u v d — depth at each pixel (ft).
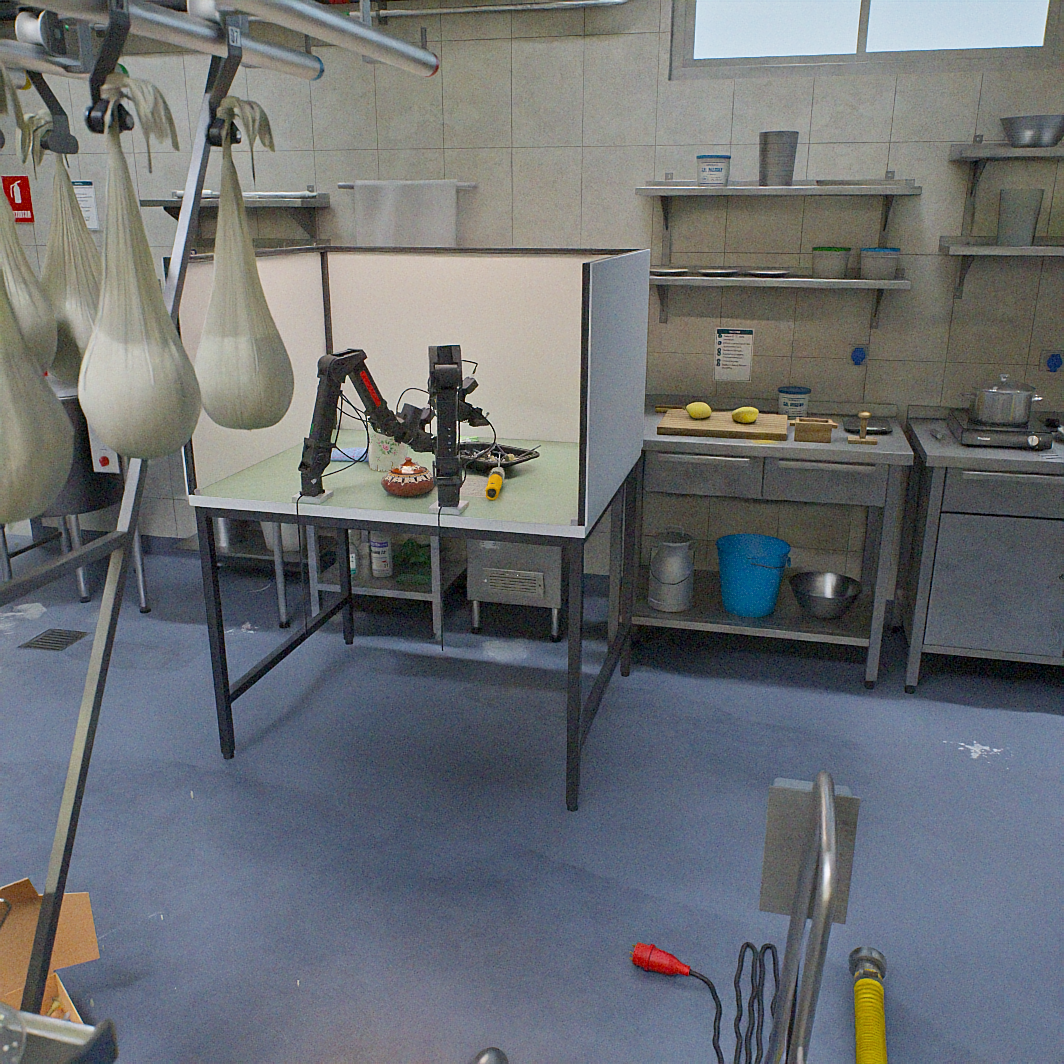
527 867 8.816
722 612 12.690
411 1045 6.938
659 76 12.558
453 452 8.973
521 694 11.962
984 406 11.514
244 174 14.274
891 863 8.874
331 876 8.695
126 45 14.133
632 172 12.978
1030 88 11.625
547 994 7.389
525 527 8.836
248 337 5.235
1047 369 12.351
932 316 12.611
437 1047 6.921
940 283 12.476
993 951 7.822
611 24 12.515
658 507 14.242
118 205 4.317
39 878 8.666
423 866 8.828
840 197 12.463
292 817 9.538
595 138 12.965
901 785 10.077
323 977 7.551
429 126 13.437
